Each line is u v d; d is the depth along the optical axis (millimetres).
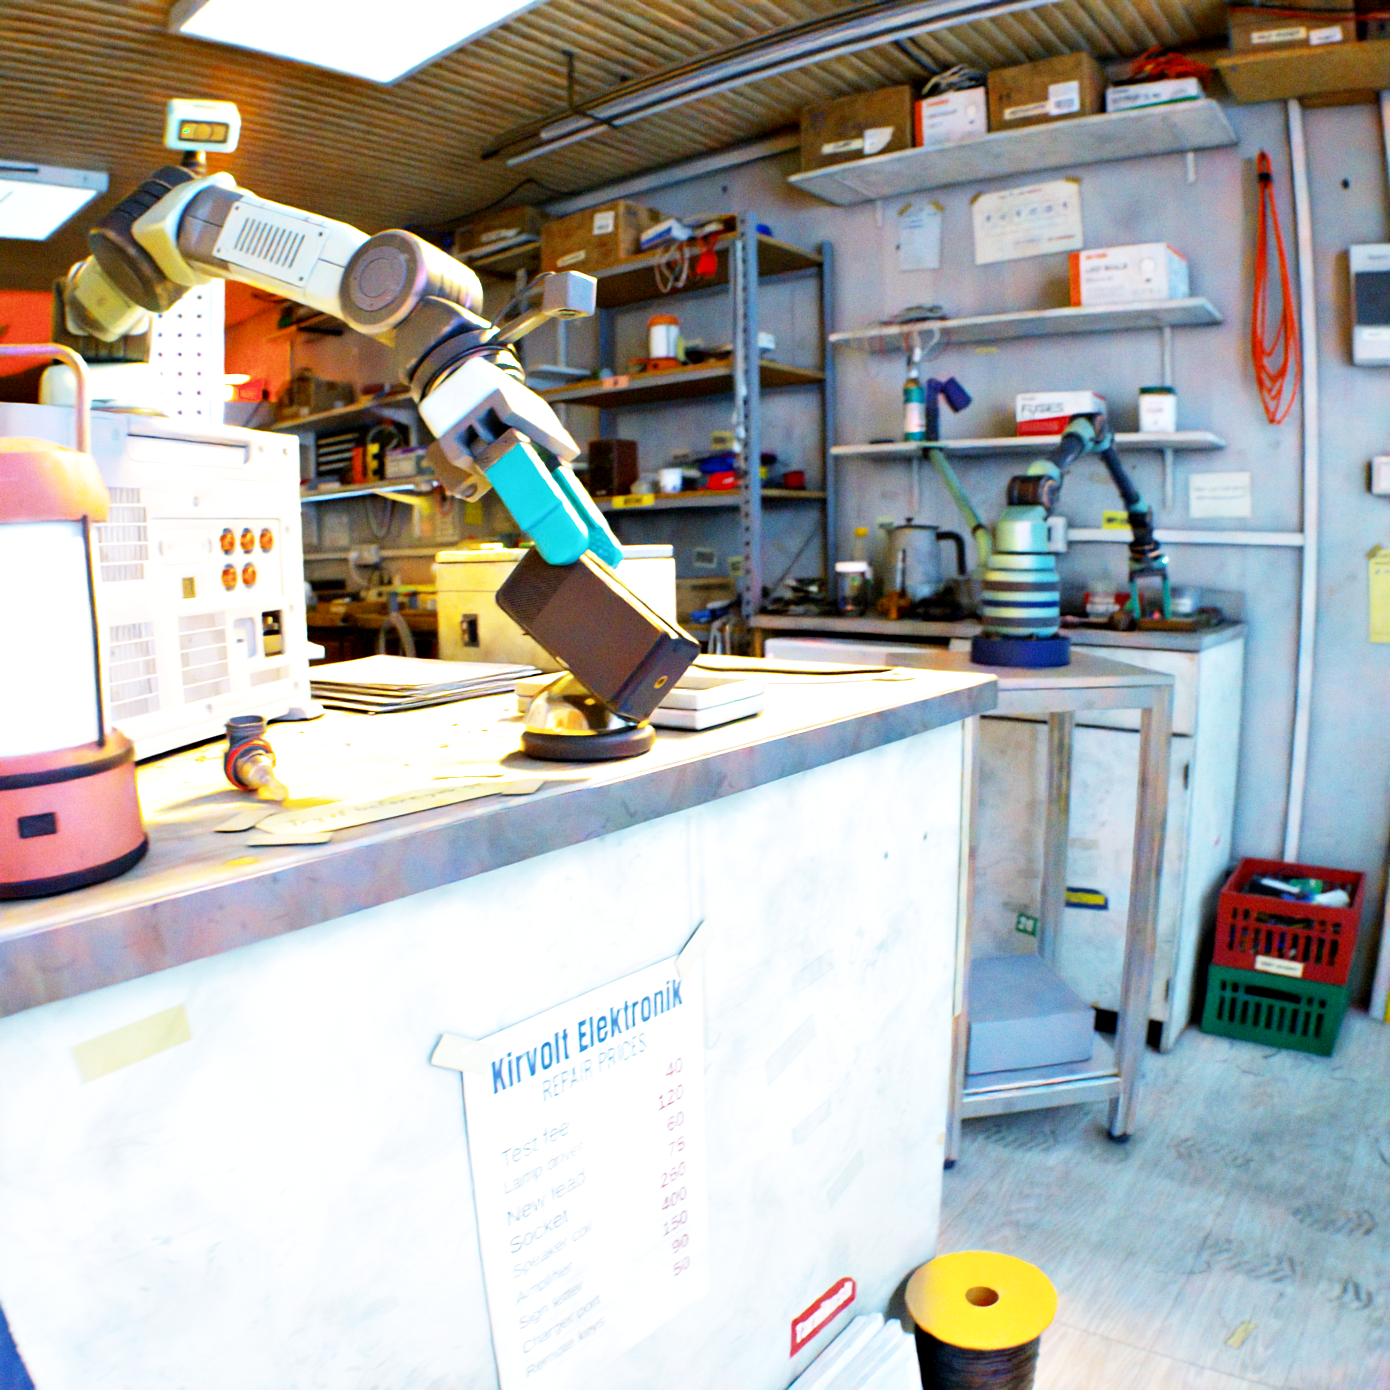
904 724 865
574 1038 628
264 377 4796
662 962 689
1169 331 2336
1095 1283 1411
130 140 2486
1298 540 2227
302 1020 476
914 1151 1047
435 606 3515
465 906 554
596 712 630
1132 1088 1768
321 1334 486
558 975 615
